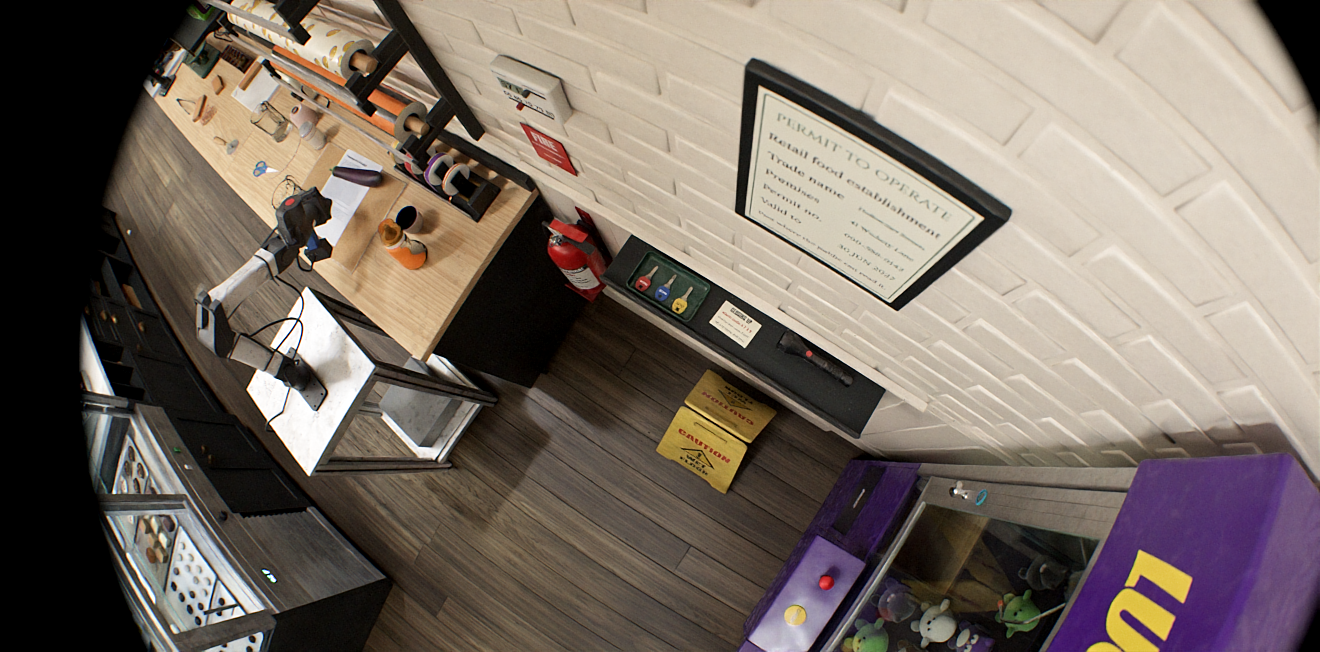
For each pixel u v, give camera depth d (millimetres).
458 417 1961
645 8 444
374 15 738
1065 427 751
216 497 1399
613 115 695
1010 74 294
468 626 1981
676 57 497
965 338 706
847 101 426
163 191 2293
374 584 1801
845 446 2111
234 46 1402
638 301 1124
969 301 611
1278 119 168
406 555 2019
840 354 1085
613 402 2127
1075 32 234
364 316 1538
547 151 979
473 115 995
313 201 1073
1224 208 248
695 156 687
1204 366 392
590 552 2041
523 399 2124
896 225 531
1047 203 381
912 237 533
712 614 2011
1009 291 538
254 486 1692
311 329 1243
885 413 1363
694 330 1128
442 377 1983
